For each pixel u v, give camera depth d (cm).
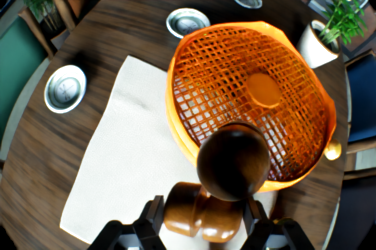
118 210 29.1
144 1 42.9
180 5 44.0
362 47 136.1
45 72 33.8
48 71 34.0
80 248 25.3
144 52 38.4
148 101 35.4
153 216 12.8
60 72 32.5
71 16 41.9
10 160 26.9
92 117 33.0
